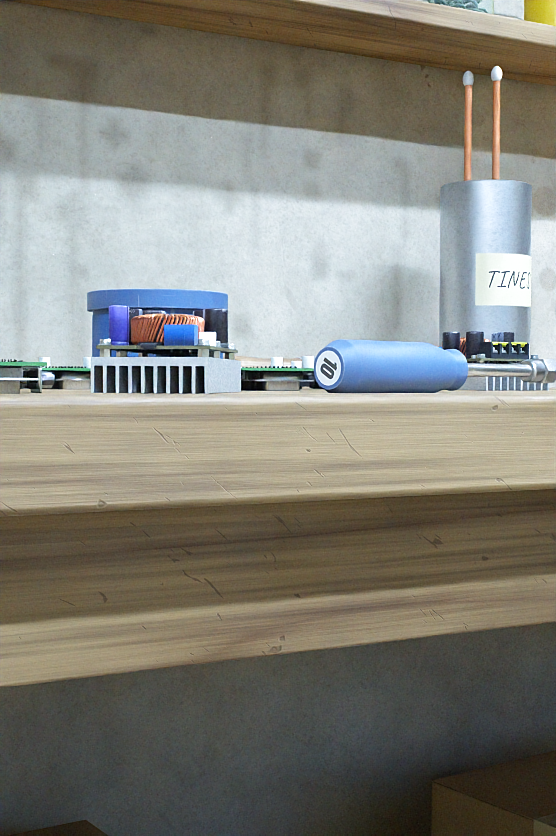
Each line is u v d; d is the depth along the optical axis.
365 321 1.309
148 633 0.545
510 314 1.214
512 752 1.420
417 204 1.337
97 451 0.484
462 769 1.386
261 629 0.572
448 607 0.624
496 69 1.227
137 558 0.541
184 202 1.203
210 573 0.559
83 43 1.149
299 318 1.270
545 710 1.443
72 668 0.528
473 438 0.574
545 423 0.594
